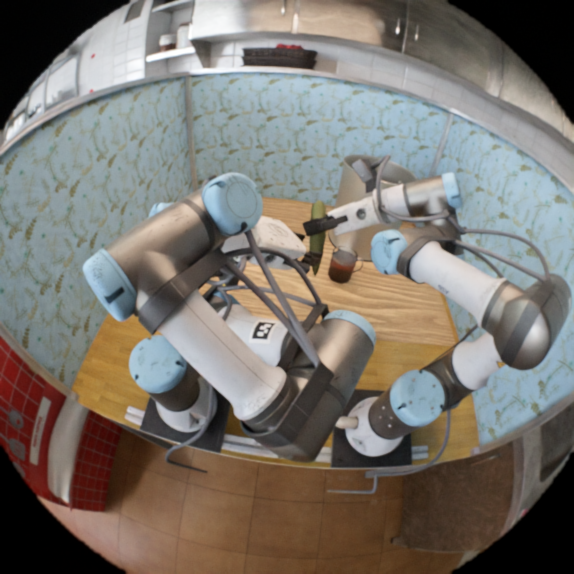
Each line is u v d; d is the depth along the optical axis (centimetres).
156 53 108.9
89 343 56.4
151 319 18.3
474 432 48.9
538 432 36.8
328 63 108.7
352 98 78.7
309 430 20.7
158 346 35.0
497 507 32.4
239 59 109.5
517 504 23.7
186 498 90.6
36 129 23.9
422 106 75.0
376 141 90.1
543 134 68.1
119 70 103.3
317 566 69.5
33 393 50.4
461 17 41.2
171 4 68.8
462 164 71.8
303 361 26.2
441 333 70.6
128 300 17.5
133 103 52.9
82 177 44.6
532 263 41.2
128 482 88.7
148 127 65.1
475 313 23.5
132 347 59.1
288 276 81.4
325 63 108.9
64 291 45.8
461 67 72.1
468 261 69.5
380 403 38.2
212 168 106.7
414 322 72.9
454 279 25.8
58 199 38.6
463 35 54.5
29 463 33.8
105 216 57.5
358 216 45.2
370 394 53.5
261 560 71.3
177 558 63.4
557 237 32.3
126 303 17.5
